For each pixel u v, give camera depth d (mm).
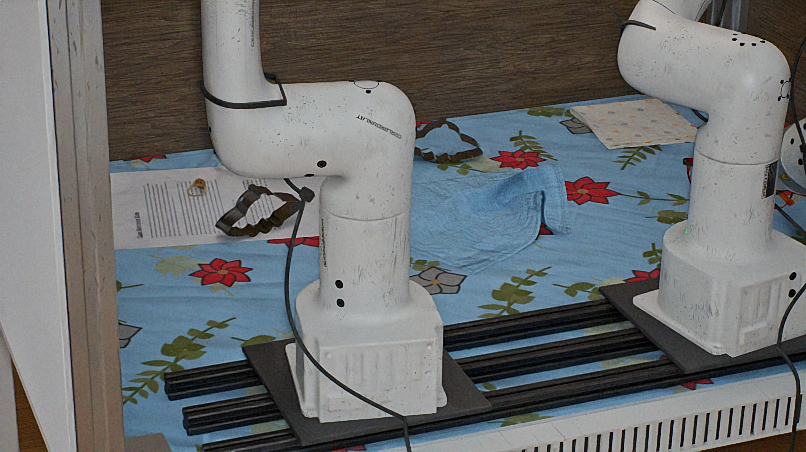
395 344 1546
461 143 2223
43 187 1398
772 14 2302
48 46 1319
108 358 1440
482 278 1885
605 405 1653
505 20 2272
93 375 1452
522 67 2308
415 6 2217
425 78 2263
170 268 1894
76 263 1396
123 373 1691
